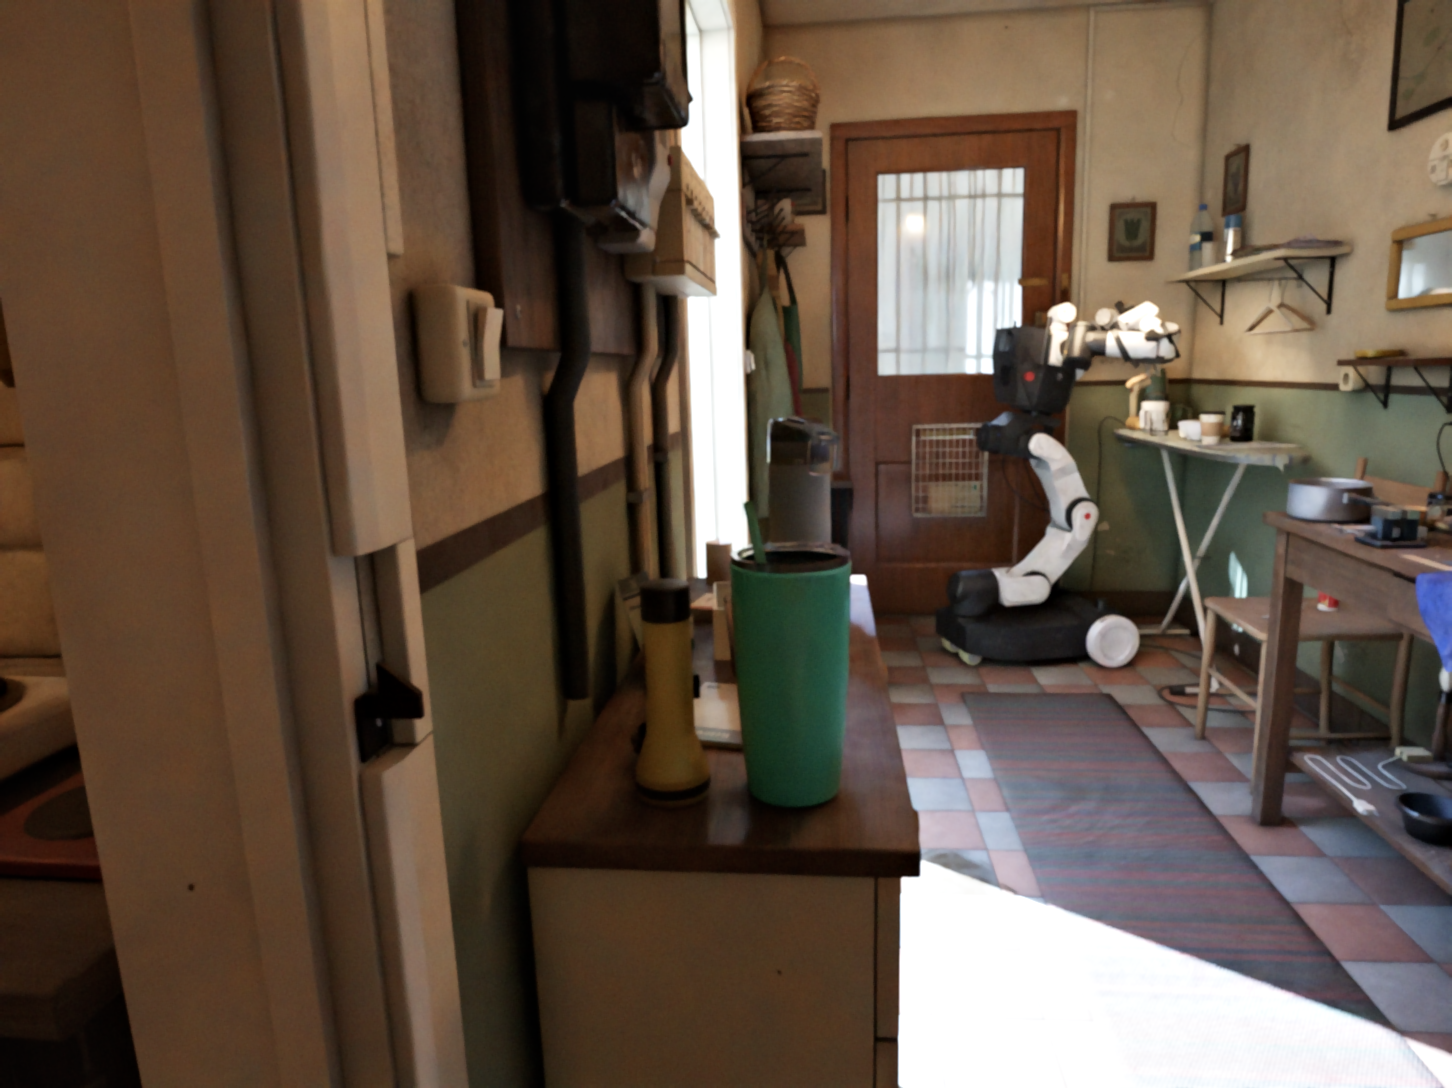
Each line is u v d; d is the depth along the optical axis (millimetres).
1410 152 2448
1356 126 2696
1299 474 3060
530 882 653
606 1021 669
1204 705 2781
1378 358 2478
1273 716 2228
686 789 675
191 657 439
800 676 641
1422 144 2397
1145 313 3377
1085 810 2388
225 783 451
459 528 574
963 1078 1510
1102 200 3874
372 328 434
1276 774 2255
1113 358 3993
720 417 2530
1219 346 3673
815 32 3866
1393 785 2054
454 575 563
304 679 435
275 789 434
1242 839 2227
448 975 513
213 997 477
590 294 832
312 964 451
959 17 3796
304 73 386
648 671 673
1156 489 4080
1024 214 3926
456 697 565
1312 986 1687
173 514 426
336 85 402
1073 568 4187
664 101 683
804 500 1147
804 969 644
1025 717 3026
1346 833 2236
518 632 681
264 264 398
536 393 732
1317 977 1711
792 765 658
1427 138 2376
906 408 4131
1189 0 3684
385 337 447
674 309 1204
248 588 415
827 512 1170
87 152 397
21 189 403
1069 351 3273
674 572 1280
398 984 469
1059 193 3876
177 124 377
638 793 693
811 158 2725
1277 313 3196
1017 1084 1493
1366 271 2662
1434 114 2346
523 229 645
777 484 1157
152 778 455
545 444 755
